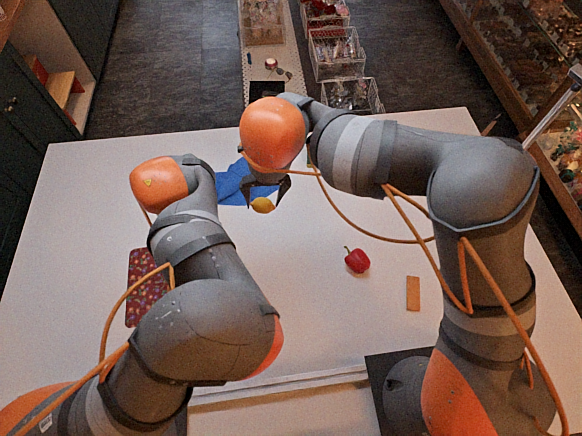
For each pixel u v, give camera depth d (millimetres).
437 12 3427
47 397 550
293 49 2348
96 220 1282
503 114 2707
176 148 1464
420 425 801
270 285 1164
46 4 2161
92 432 479
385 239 619
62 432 495
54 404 382
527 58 2604
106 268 1186
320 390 1004
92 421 481
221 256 581
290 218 1297
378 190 545
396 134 534
